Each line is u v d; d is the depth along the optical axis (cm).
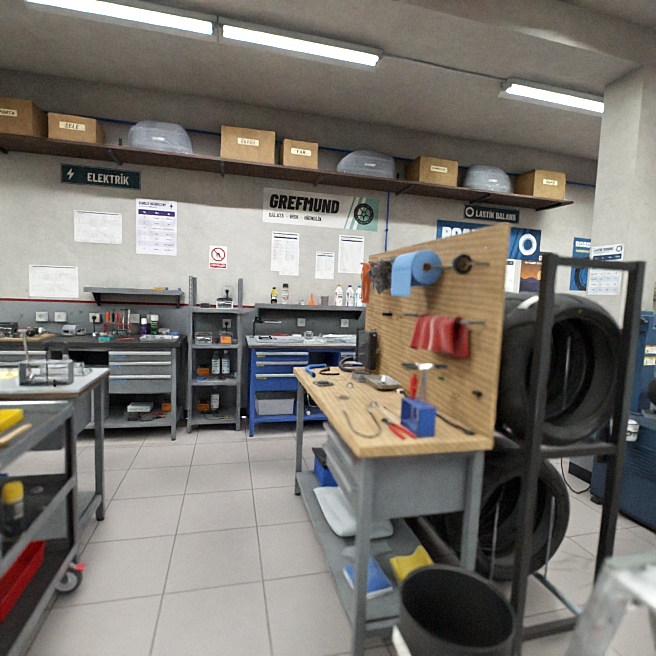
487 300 145.5
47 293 373.3
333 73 339.1
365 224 444.1
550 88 343.1
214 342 387.6
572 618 158.9
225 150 365.5
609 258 288.6
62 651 145.5
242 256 414.7
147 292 373.2
